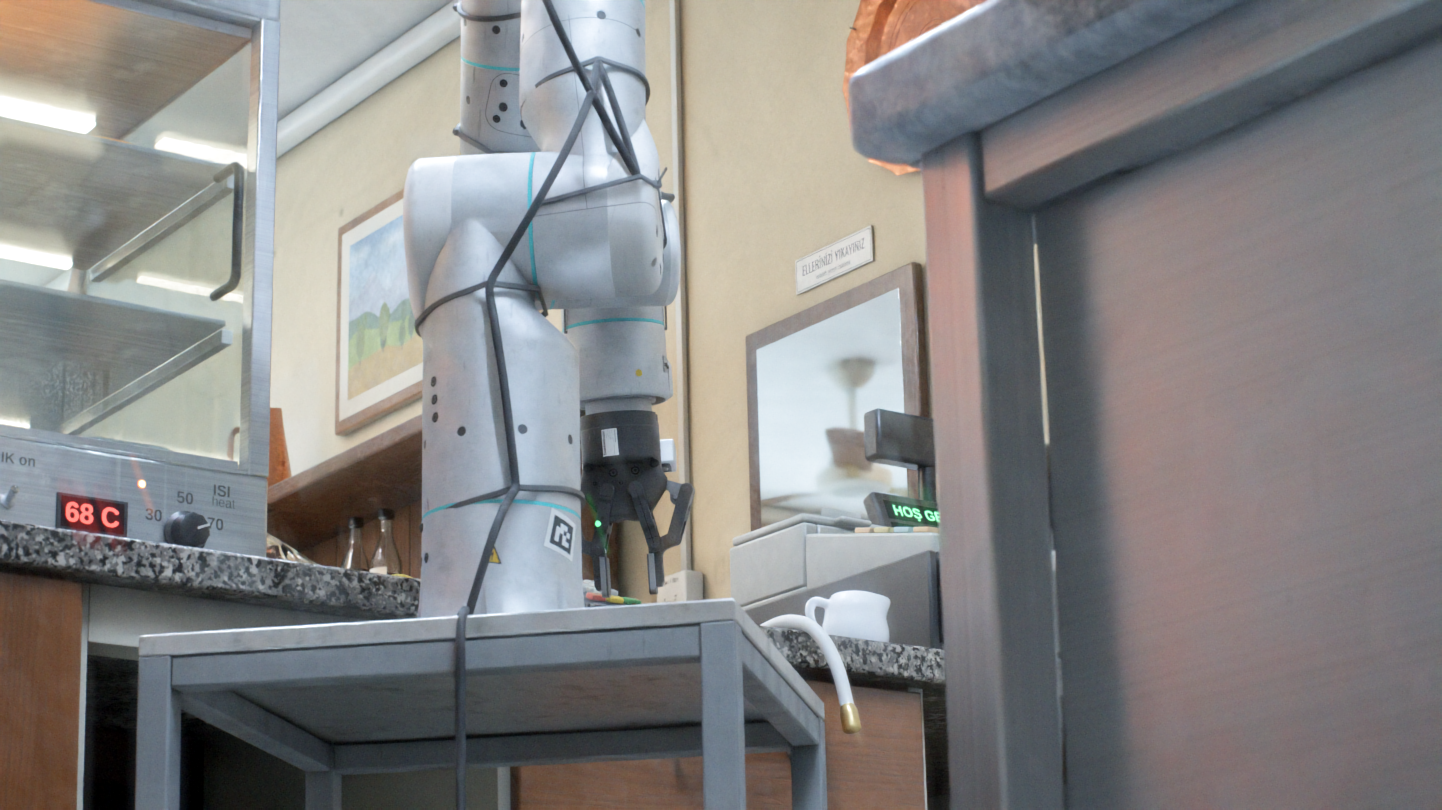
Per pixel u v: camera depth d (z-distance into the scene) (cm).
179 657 206.3
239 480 265.4
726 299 491.3
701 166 503.8
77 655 233.6
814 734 231.2
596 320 271.9
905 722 284.9
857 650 280.9
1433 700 118.0
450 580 218.7
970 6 447.3
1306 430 126.4
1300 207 128.7
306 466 609.4
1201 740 128.7
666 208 265.9
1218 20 129.9
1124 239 138.0
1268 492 127.7
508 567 218.0
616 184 226.2
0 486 250.9
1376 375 123.4
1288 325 128.2
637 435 271.6
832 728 279.2
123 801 299.5
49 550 233.0
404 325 577.9
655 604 200.4
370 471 541.6
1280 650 125.6
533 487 220.0
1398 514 121.2
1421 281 122.1
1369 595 121.8
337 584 248.4
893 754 282.9
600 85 232.3
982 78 137.9
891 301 450.0
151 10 274.5
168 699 205.4
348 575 249.2
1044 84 137.2
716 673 198.1
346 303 600.2
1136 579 133.8
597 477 273.5
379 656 203.3
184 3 275.1
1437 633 118.4
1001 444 138.5
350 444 594.6
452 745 239.4
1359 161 126.1
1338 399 125.1
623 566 504.6
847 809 277.8
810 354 465.1
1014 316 141.2
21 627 231.3
